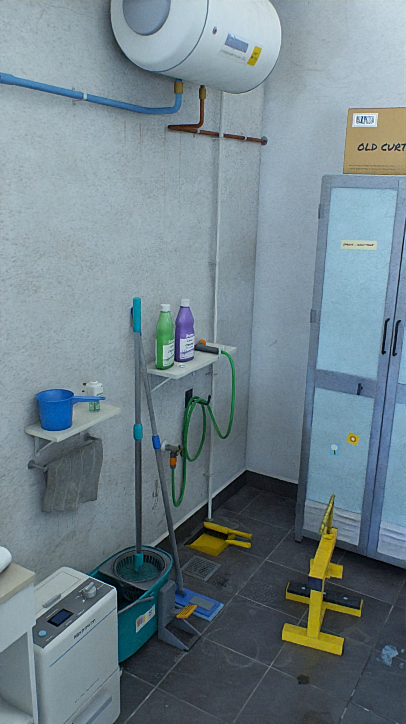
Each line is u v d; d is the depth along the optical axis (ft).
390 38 8.792
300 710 6.864
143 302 8.038
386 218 8.048
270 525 10.520
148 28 6.070
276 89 9.797
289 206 10.151
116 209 7.252
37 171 6.112
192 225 8.744
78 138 6.521
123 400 8.024
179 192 8.322
